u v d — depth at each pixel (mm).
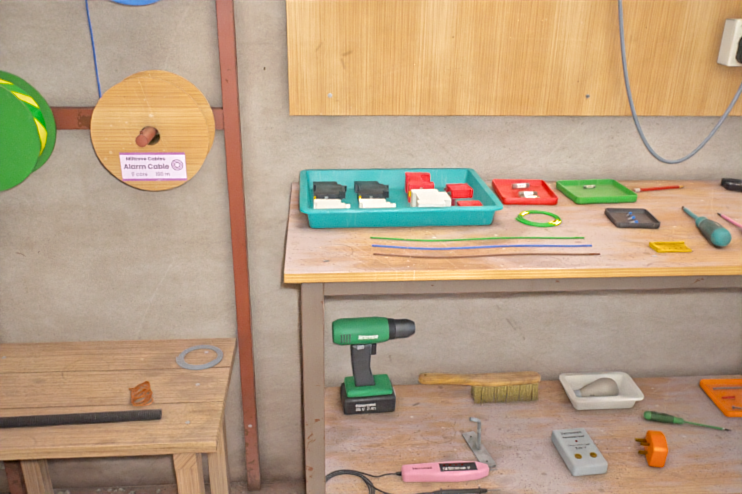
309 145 1415
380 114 1356
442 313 1596
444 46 1315
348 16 1280
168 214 1448
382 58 1314
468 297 1584
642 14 1321
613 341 1662
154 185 1279
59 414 1232
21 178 1250
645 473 1361
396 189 1396
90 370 1398
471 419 1374
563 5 1302
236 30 1314
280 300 1550
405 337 1613
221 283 1521
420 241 1150
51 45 1299
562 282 1100
